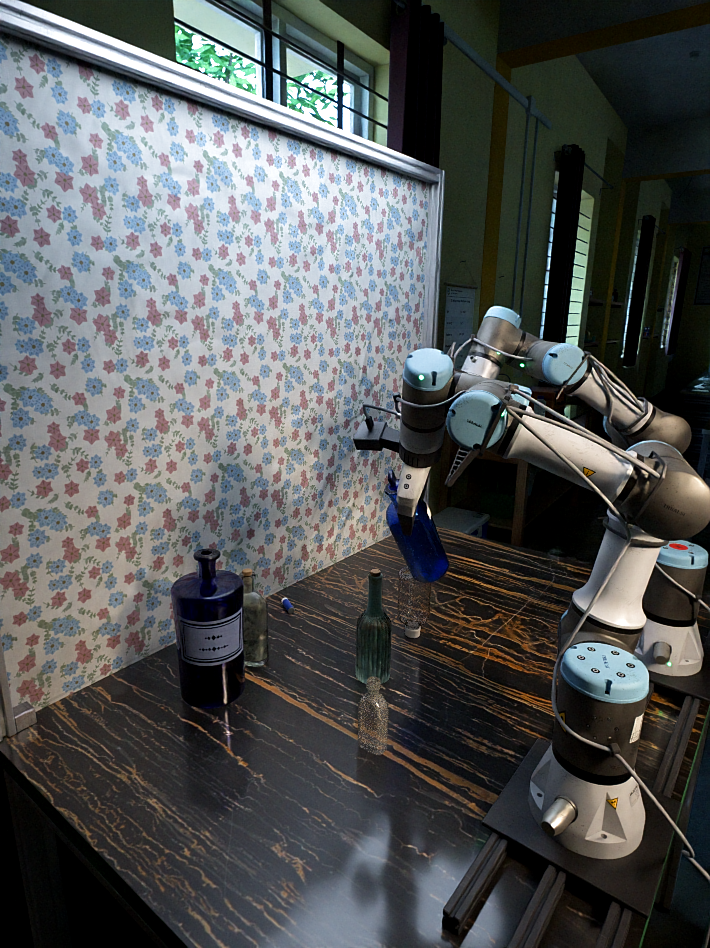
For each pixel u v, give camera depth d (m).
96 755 0.818
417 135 2.700
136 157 0.880
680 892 1.541
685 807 1.396
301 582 1.356
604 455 0.606
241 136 1.023
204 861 0.662
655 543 0.682
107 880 0.670
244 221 1.060
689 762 0.819
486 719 0.901
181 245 0.967
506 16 3.445
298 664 1.037
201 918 0.599
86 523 0.919
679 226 10.798
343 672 1.016
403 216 1.439
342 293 1.308
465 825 0.713
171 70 0.872
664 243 9.724
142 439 0.972
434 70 2.687
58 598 0.904
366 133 2.849
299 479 1.302
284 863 0.660
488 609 1.241
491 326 0.991
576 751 0.644
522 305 4.538
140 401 0.957
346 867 0.656
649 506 0.587
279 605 1.247
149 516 1.008
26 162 0.765
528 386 5.028
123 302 0.904
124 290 0.902
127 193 0.879
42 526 0.864
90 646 0.962
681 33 4.288
